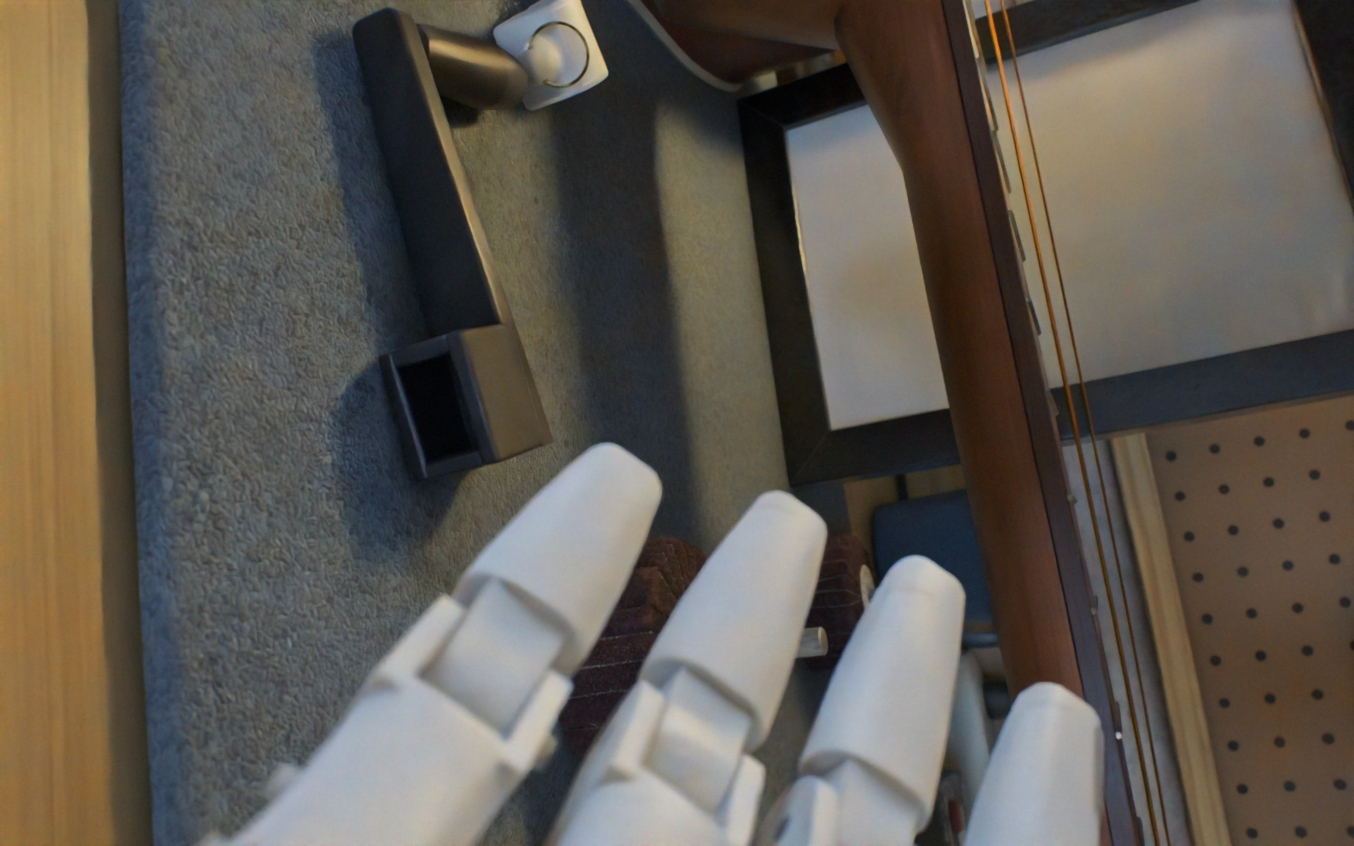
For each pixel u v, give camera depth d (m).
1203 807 0.585
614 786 0.082
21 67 0.135
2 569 0.120
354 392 0.175
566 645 0.092
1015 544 0.257
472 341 0.177
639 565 0.219
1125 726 0.653
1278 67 0.372
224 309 0.152
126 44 0.148
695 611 0.102
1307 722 0.575
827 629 0.371
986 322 0.264
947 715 0.110
